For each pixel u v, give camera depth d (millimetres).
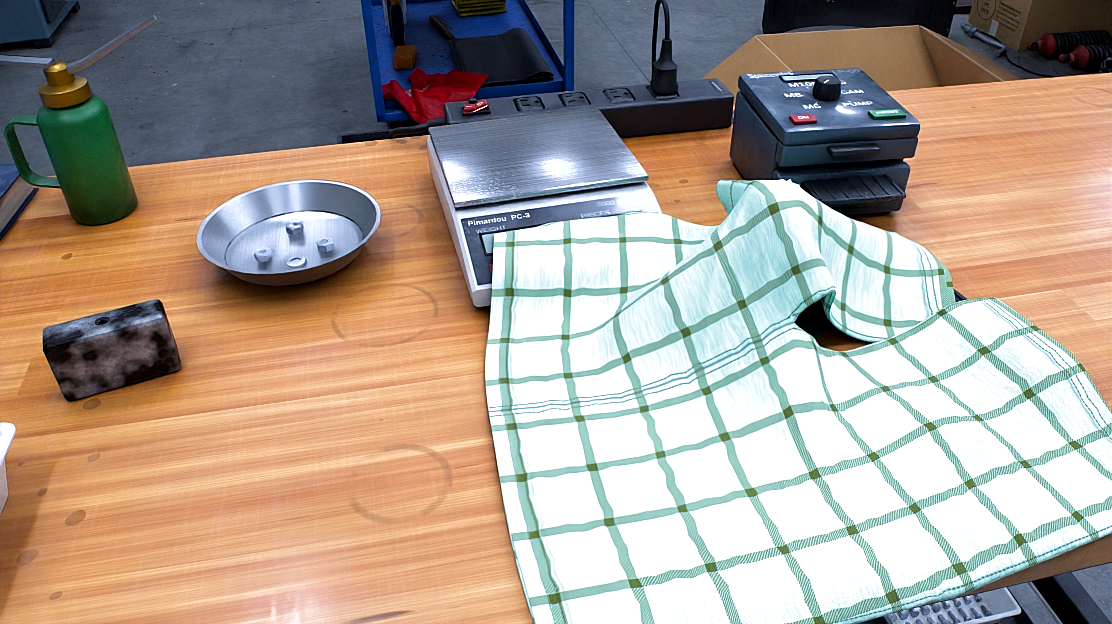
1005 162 873
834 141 734
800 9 3969
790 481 530
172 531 508
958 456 536
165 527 511
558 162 756
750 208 603
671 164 872
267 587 477
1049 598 1292
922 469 532
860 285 647
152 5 4391
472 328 662
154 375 615
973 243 751
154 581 480
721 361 595
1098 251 740
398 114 2806
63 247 761
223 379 617
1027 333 605
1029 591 1566
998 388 585
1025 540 492
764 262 595
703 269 605
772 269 592
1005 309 630
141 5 4396
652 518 508
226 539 504
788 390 561
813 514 509
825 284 574
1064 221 780
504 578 482
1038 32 3733
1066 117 960
